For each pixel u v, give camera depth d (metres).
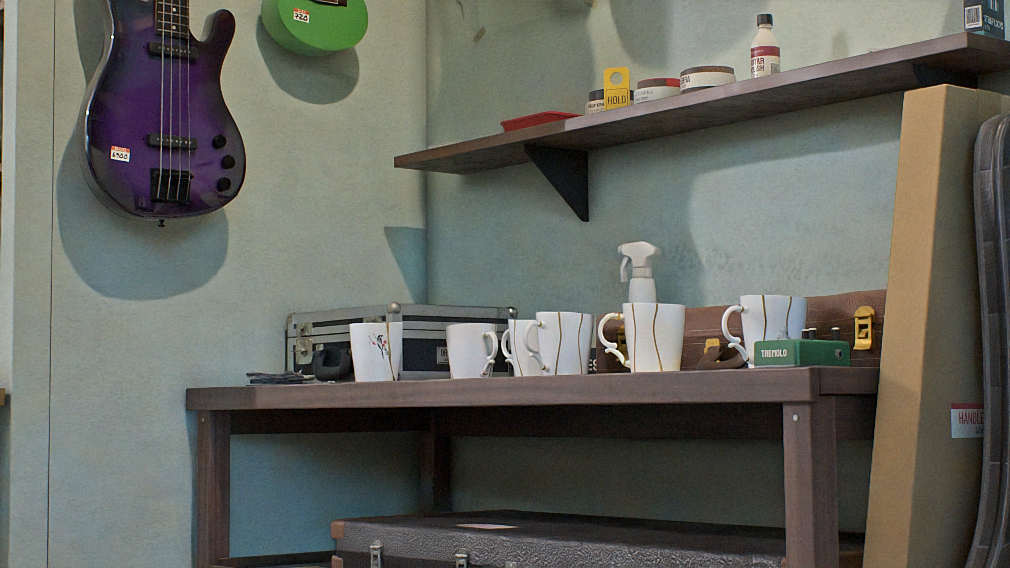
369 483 3.279
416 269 3.388
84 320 2.923
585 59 3.046
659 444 2.851
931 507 1.889
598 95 2.807
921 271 1.927
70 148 2.929
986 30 2.241
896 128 2.485
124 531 2.944
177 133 2.914
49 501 2.860
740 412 2.653
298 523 3.170
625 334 2.305
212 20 2.985
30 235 2.871
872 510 1.905
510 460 3.165
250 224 3.149
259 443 3.129
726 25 2.770
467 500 3.264
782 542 2.211
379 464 3.297
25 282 2.860
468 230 3.300
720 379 1.981
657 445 2.854
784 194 2.653
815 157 2.606
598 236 2.997
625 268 2.837
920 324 1.911
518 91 3.196
